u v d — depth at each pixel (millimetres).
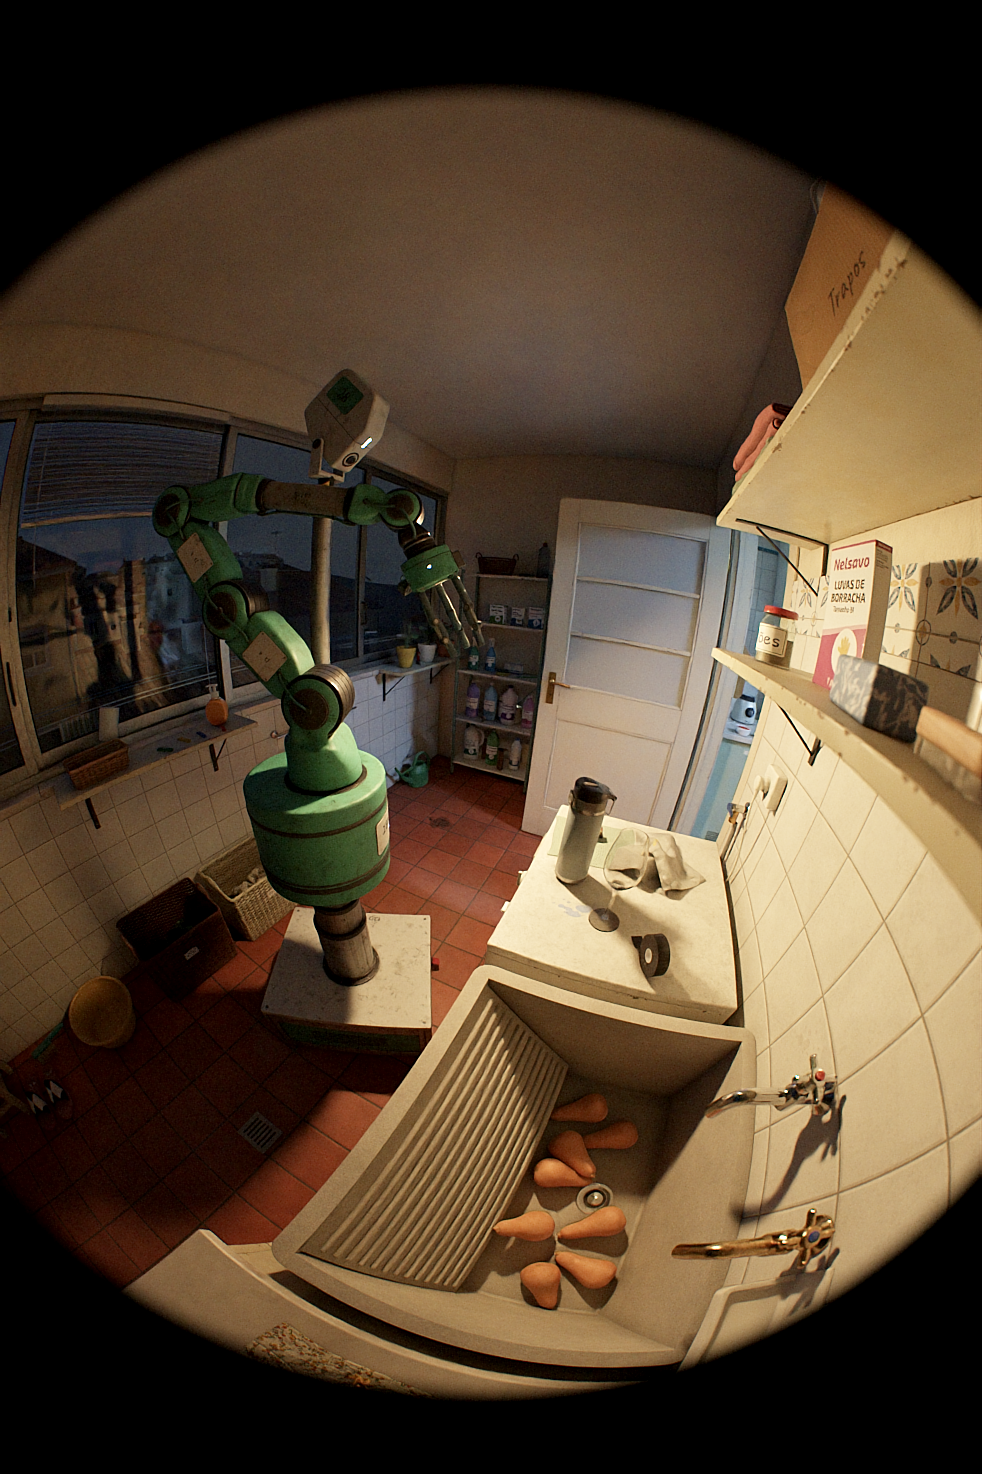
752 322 465
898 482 188
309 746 722
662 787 1980
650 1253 154
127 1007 834
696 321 580
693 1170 272
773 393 649
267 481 548
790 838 590
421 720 3096
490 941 671
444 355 1071
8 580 456
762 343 543
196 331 532
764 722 887
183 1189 295
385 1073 961
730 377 828
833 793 464
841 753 174
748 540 1416
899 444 131
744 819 892
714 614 1588
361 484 573
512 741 3140
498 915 1764
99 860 918
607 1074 562
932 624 226
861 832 357
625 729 1973
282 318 646
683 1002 529
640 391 1174
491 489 2506
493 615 2636
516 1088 481
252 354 821
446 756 3463
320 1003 925
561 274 519
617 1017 500
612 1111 517
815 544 565
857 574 279
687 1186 249
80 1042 565
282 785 759
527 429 1853
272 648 654
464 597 684
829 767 495
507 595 2755
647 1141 433
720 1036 432
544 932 698
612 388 1209
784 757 711
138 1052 690
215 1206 295
